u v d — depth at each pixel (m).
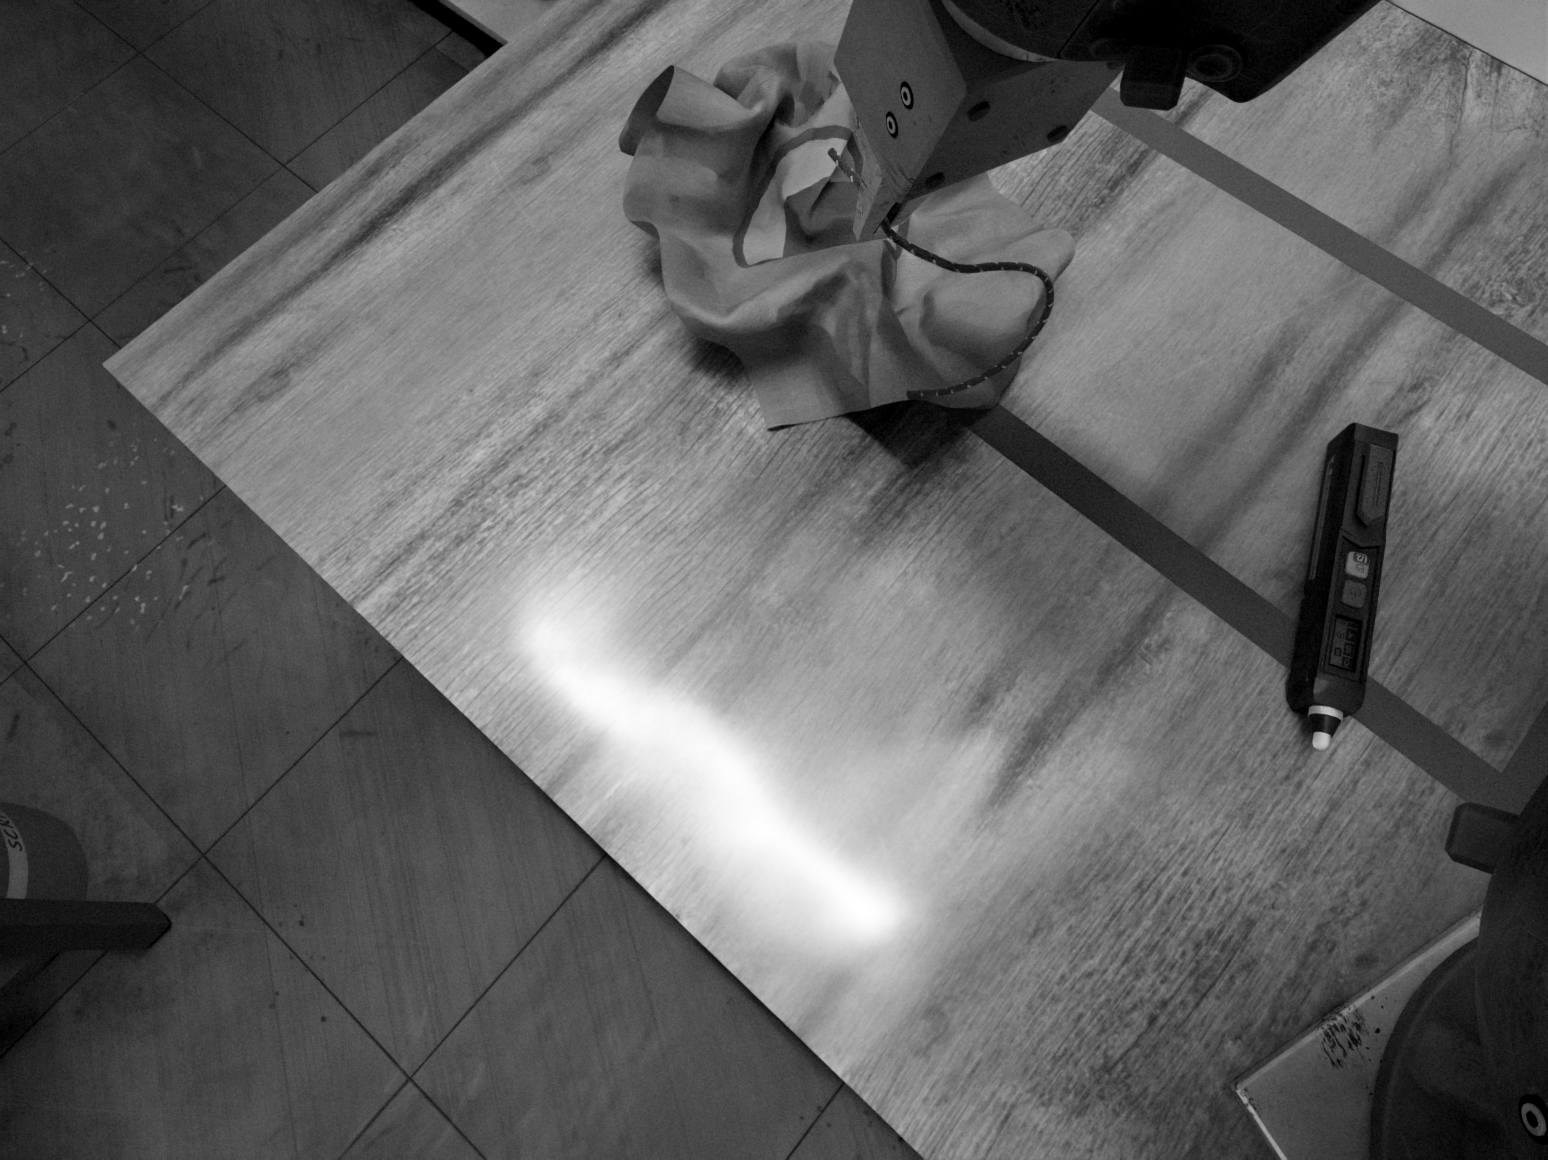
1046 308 0.425
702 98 0.452
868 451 0.482
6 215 1.621
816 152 0.500
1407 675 0.439
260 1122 1.155
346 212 0.538
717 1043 1.175
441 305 0.516
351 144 1.658
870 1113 1.147
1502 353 0.494
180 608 1.378
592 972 1.205
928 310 0.483
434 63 1.717
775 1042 1.174
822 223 0.503
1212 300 0.508
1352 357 0.495
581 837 1.260
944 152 0.268
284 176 1.637
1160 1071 0.387
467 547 0.469
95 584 1.393
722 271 0.491
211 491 1.440
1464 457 0.475
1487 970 0.127
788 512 0.472
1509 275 0.510
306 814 1.277
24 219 1.617
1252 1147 0.377
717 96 0.455
